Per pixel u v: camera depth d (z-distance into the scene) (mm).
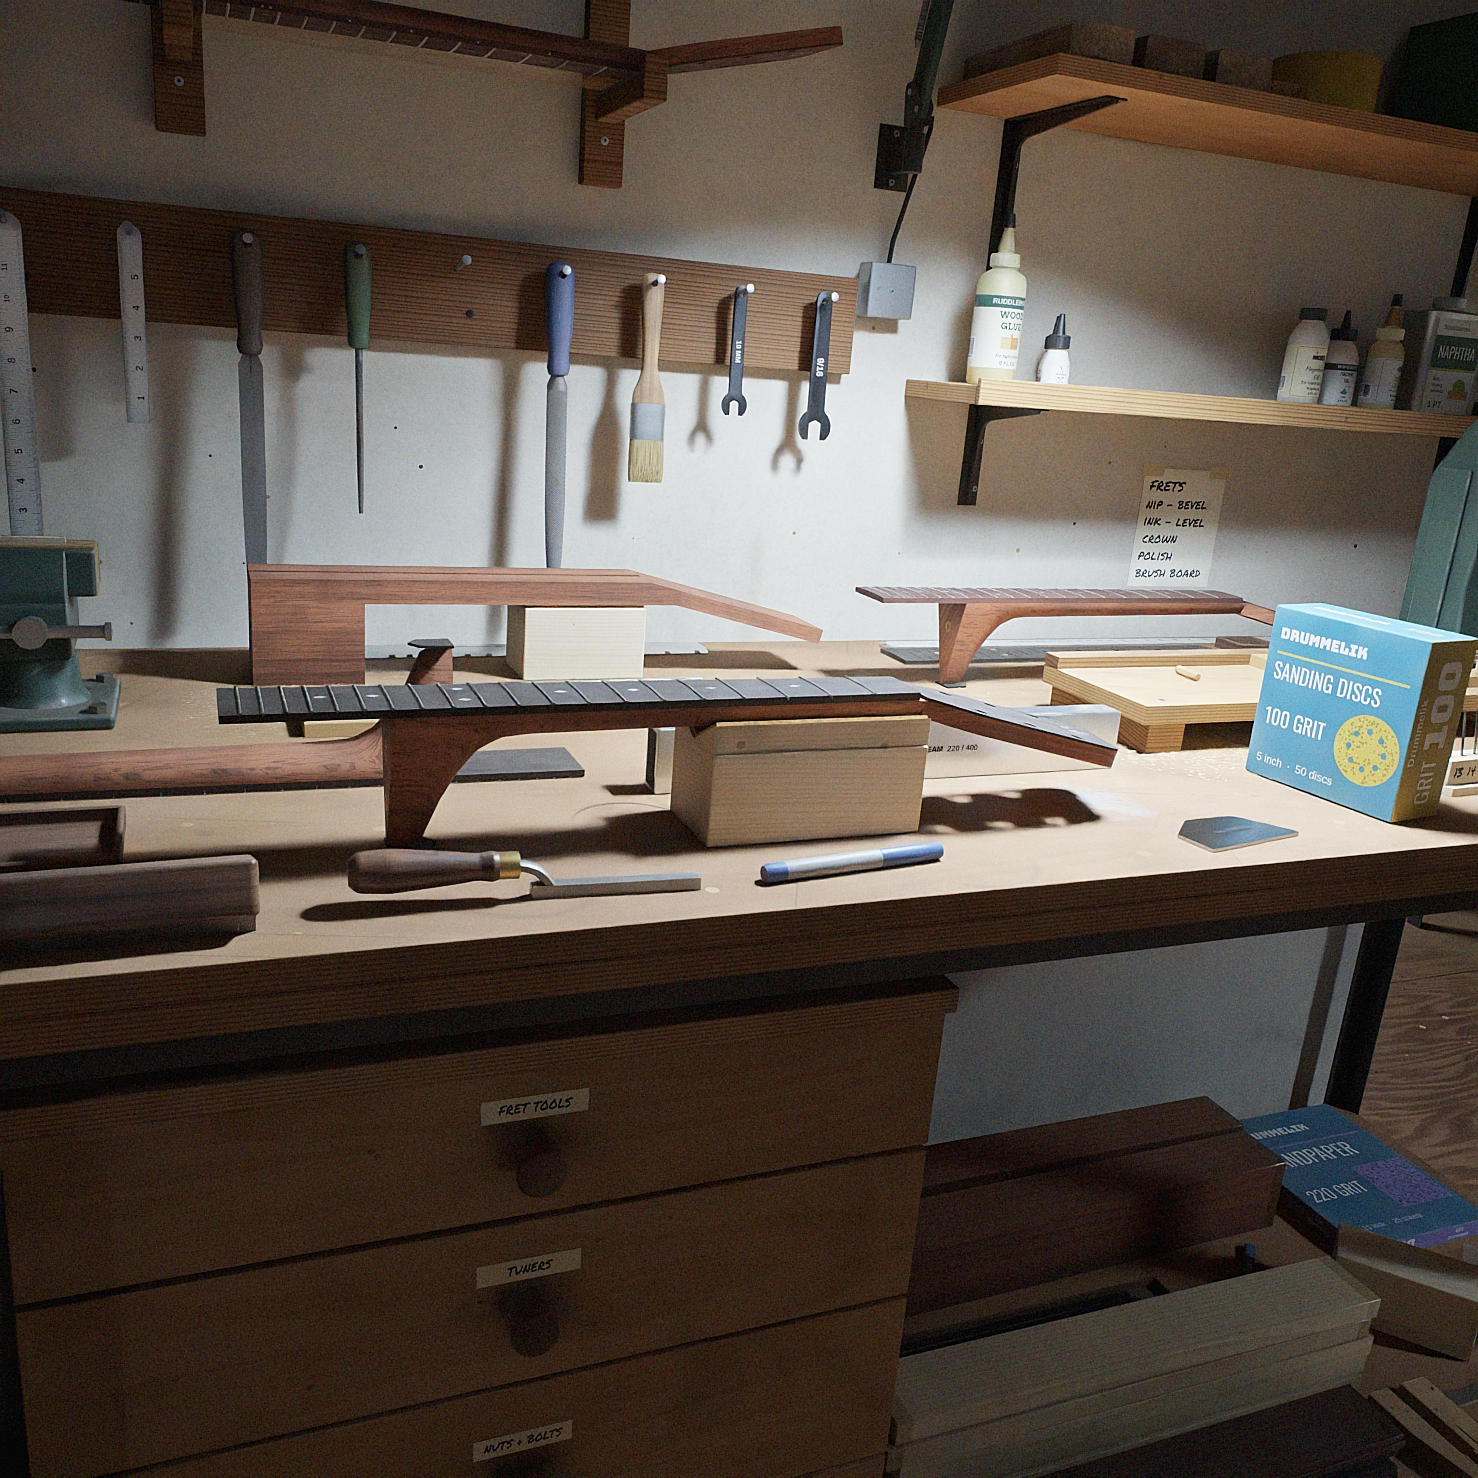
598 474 1378
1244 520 1718
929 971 862
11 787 837
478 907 742
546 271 1259
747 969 774
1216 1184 1691
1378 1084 2434
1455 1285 1539
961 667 1340
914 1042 916
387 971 689
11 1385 1431
